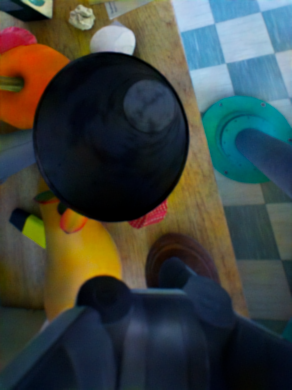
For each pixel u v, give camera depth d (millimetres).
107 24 325
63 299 190
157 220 213
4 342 255
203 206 254
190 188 261
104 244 233
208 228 249
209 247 246
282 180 521
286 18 1047
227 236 243
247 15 1099
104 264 216
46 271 212
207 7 1161
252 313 920
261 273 931
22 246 311
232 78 1075
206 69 1116
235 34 1102
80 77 130
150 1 309
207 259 224
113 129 219
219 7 1143
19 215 306
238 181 964
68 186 105
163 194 86
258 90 1036
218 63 1104
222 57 1103
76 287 194
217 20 1136
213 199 252
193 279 75
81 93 150
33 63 238
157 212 210
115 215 91
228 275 238
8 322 280
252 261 946
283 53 1029
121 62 128
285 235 927
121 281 53
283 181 517
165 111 279
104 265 215
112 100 239
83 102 160
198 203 256
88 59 107
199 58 1134
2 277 312
